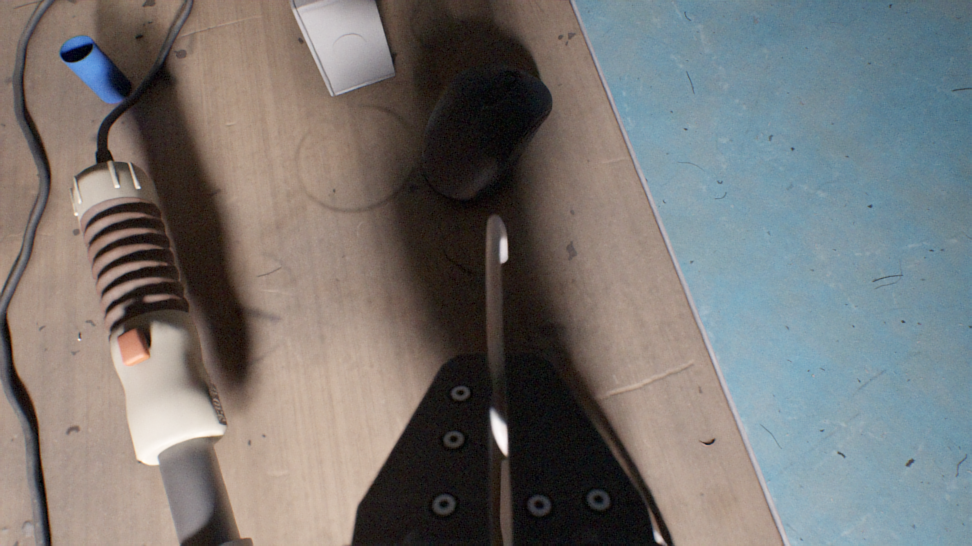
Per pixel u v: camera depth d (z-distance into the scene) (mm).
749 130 1410
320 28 393
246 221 421
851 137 1383
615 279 384
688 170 1386
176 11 497
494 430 211
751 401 1194
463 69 452
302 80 461
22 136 463
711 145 1404
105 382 387
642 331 371
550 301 382
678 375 360
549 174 415
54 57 489
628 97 1469
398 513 157
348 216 416
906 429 1153
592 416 355
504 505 334
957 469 1121
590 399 359
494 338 196
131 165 369
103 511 358
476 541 142
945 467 1124
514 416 181
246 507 352
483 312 383
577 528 150
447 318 384
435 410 185
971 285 1241
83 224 355
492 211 408
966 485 1111
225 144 445
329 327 388
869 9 1505
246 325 393
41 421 381
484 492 160
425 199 416
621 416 354
